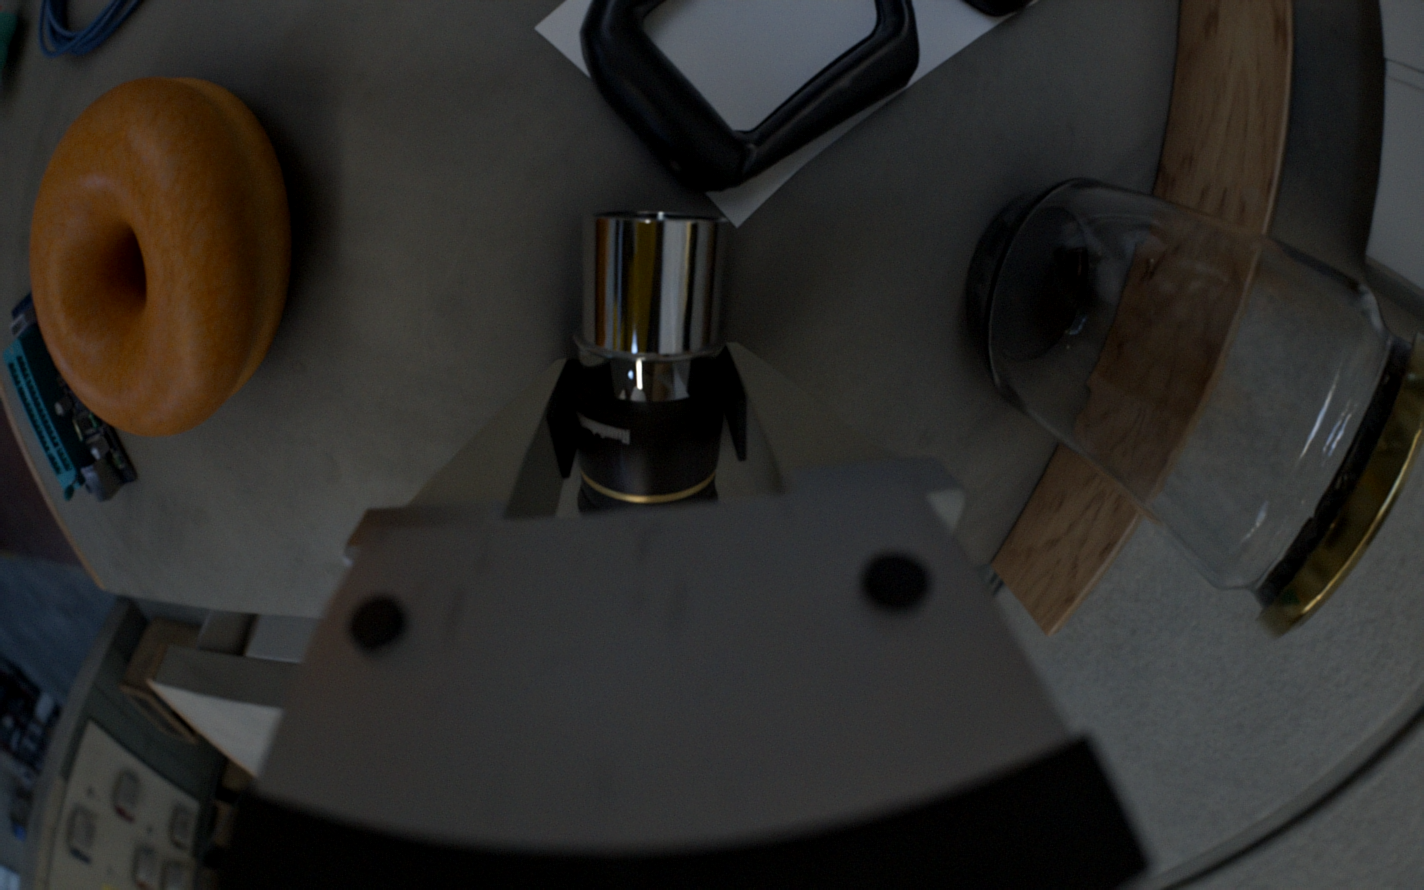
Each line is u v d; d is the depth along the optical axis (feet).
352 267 0.308
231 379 0.237
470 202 0.313
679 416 0.336
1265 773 0.258
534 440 0.287
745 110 0.323
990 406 0.584
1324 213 0.200
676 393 0.332
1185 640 0.455
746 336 0.445
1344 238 0.182
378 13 0.195
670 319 0.305
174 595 0.408
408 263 0.324
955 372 0.534
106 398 0.165
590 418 0.343
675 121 0.284
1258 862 0.197
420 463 0.430
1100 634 0.615
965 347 0.516
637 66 0.254
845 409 0.525
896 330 0.481
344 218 0.283
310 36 0.182
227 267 0.187
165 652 0.563
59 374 0.185
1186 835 0.342
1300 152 0.202
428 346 0.369
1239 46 0.197
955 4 0.279
